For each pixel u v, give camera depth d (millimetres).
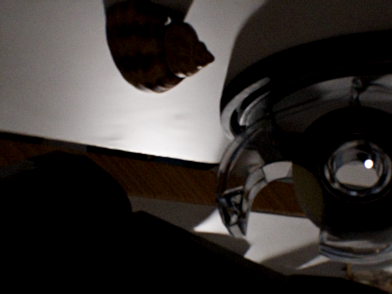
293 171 285
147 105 308
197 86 293
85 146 1737
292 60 264
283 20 246
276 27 250
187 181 463
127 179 438
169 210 476
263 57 272
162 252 60
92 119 320
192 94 300
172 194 453
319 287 60
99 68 272
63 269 61
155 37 227
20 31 243
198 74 282
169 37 230
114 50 229
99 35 248
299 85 279
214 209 480
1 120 315
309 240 593
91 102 302
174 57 229
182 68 231
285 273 742
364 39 257
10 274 58
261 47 264
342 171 416
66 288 60
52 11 232
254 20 245
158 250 60
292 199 511
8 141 402
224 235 557
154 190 446
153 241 61
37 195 65
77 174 70
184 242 63
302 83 278
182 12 237
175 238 63
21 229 61
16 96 292
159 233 63
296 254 647
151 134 341
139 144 353
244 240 578
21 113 309
